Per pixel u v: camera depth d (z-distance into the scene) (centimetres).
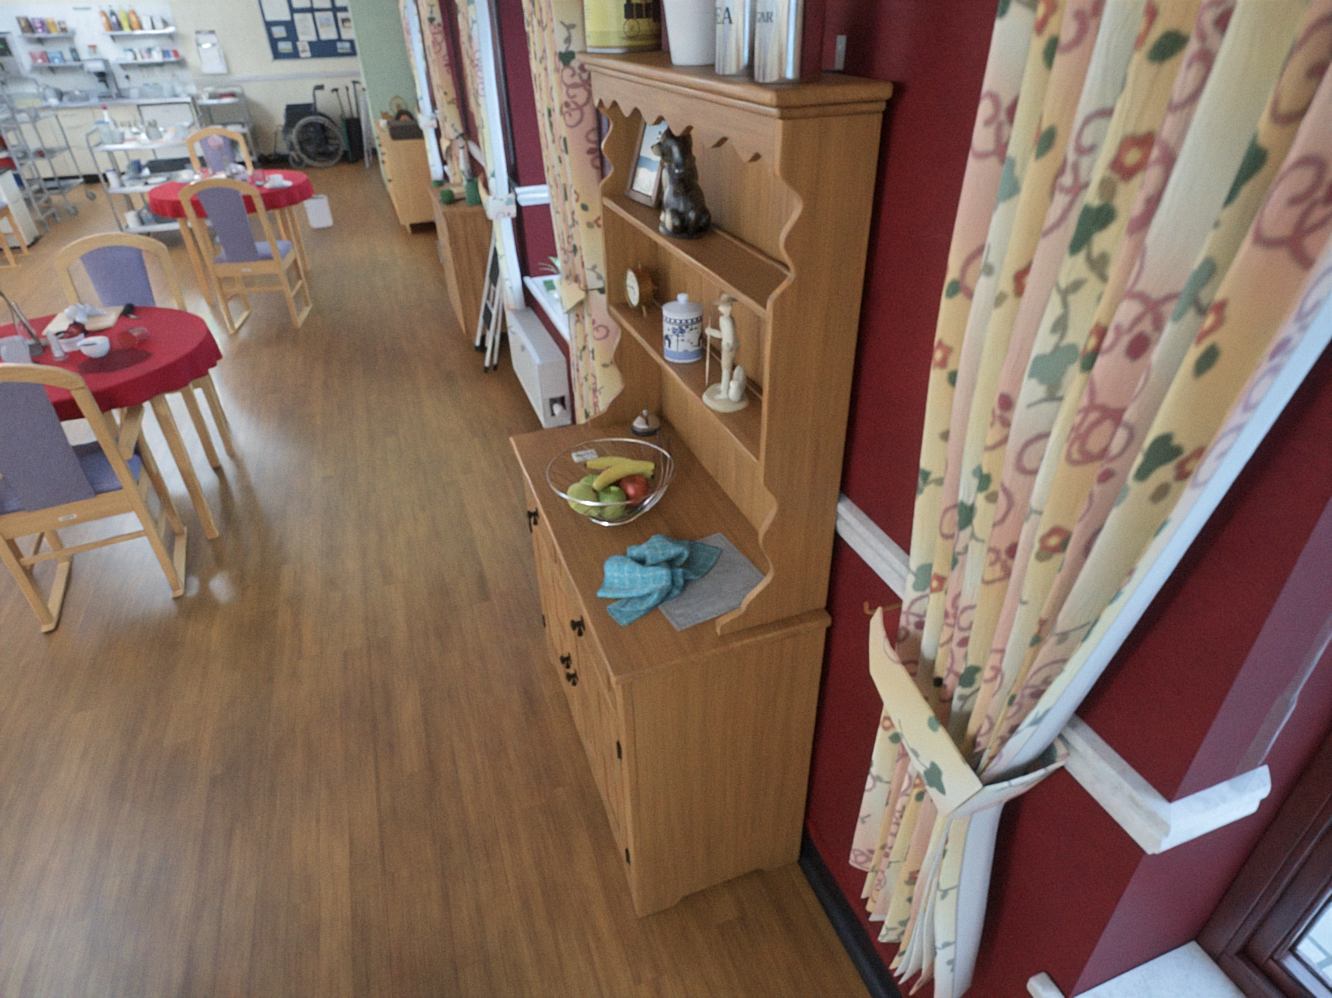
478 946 182.9
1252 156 52.2
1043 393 75.5
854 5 112.3
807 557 146.1
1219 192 58.1
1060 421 71.7
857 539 139.0
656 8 164.4
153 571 307.0
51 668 263.0
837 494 140.5
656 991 173.8
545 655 263.1
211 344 316.9
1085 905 105.4
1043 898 113.6
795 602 151.3
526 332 394.3
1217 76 53.3
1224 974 115.3
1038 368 73.8
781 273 134.6
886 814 129.3
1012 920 122.0
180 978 178.3
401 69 807.9
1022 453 79.2
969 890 114.5
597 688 174.8
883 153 113.0
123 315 332.4
